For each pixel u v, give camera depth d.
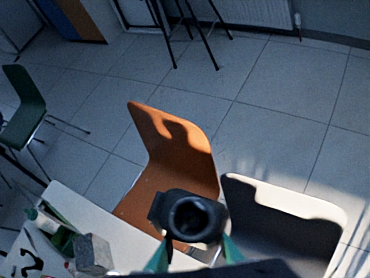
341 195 1.467
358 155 1.546
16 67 1.884
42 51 3.715
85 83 2.834
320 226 0.803
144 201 1.344
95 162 2.204
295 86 1.967
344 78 1.860
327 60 1.994
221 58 2.362
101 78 2.779
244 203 0.943
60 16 2.998
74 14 2.832
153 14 2.692
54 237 0.953
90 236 0.855
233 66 2.267
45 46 3.772
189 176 1.299
